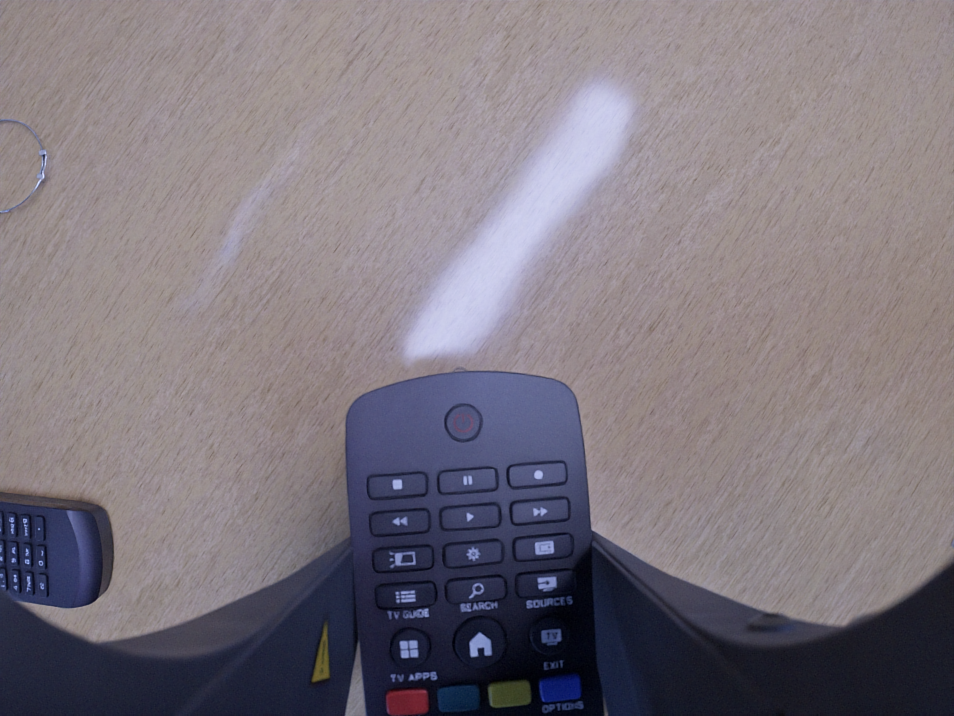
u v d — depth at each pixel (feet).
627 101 0.997
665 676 0.273
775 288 1.027
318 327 0.971
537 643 0.408
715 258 1.017
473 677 0.407
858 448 1.049
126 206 0.941
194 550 0.966
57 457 0.944
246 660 0.226
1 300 0.928
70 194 0.932
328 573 0.349
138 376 0.951
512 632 0.412
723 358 1.023
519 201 0.989
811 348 1.035
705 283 1.017
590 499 1.013
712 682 0.220
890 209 1.040
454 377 0.431
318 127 0.961
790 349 1.032
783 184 1.022
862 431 1.048
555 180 0.992
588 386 1.007
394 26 0.964
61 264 0.935
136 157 0.939
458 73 0.975
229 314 0.960
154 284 0.949
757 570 1.041
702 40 1.004
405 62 0.968
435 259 0.982
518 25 0.979
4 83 0.914
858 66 1.028
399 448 0.424
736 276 1.020
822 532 1.048
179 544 0.964
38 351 0.936
